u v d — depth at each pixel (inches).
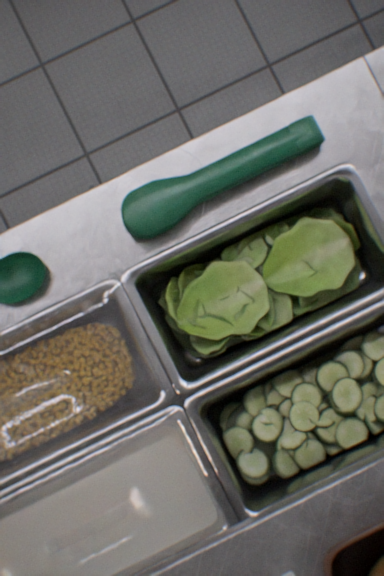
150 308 64.35
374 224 63.33
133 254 63.31
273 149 61.81
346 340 66.45
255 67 100.17
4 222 99.14
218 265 64.90
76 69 100.16
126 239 63.37
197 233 63.26
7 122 99.81
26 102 99.94
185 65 100.18
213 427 65.54
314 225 65.36
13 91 100.01
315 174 63.64
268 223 66.21
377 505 45.52
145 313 62.88
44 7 100.58
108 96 99.98
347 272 64.68
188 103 99.93
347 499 45.54
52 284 63.18
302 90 64.00
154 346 62.74
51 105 99.92
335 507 45.52
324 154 63.73
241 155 61.74
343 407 64.77
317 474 63.51
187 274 65.95
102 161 99.54
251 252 65.91
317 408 64.83
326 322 62.89
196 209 63.50
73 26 100.45
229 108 99.89
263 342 64.27
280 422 64.53
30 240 63.37
